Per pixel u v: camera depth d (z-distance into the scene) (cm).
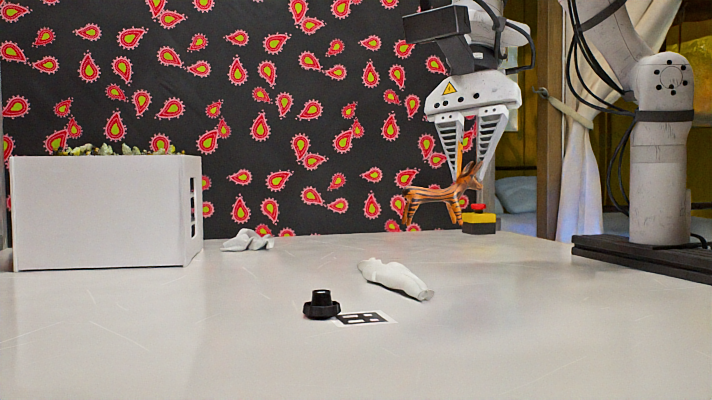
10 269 128.6
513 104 84.3
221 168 175.1
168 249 128.4
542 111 232.7
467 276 115.0
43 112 163.0
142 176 127.1
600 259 130.3
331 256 141.4
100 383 60.8
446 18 76.4
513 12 494.6
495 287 104.7
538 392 57.2
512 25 82.5
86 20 164.4
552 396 56.2
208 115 173.5
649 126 116.4
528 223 372.5
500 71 87.0
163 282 112.6
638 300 93.9
